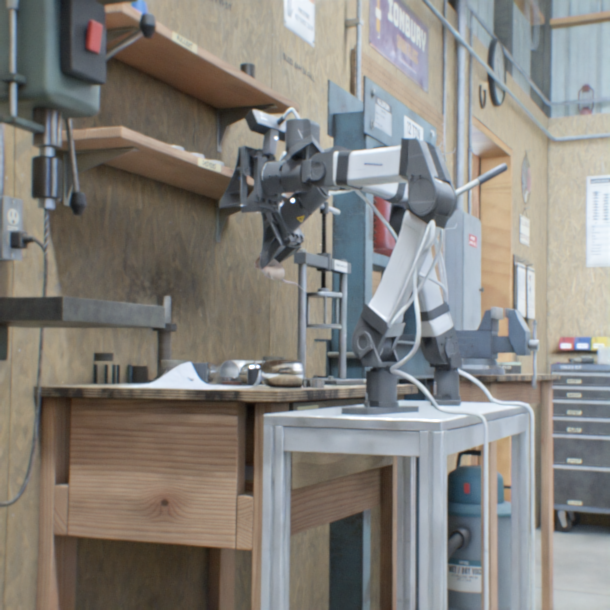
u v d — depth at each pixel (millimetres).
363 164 2035
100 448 2247
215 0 3039
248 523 2103
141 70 2662
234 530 2115
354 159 2046
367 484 2704
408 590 2684
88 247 2466
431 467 1797
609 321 7410
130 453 2217
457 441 1906
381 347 2003
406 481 2696
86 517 2254
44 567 2290
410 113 3483
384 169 2009
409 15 4684
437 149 2006
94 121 2494
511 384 4240
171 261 2803
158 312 1791
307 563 3622
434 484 1787
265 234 2337
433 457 1790
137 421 2214
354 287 3112
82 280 2444
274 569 1884
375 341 1996
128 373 2551
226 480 2126
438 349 2465
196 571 2922
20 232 2134
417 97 4725
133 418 2218
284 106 2992
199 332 2938
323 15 3780
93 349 2481
